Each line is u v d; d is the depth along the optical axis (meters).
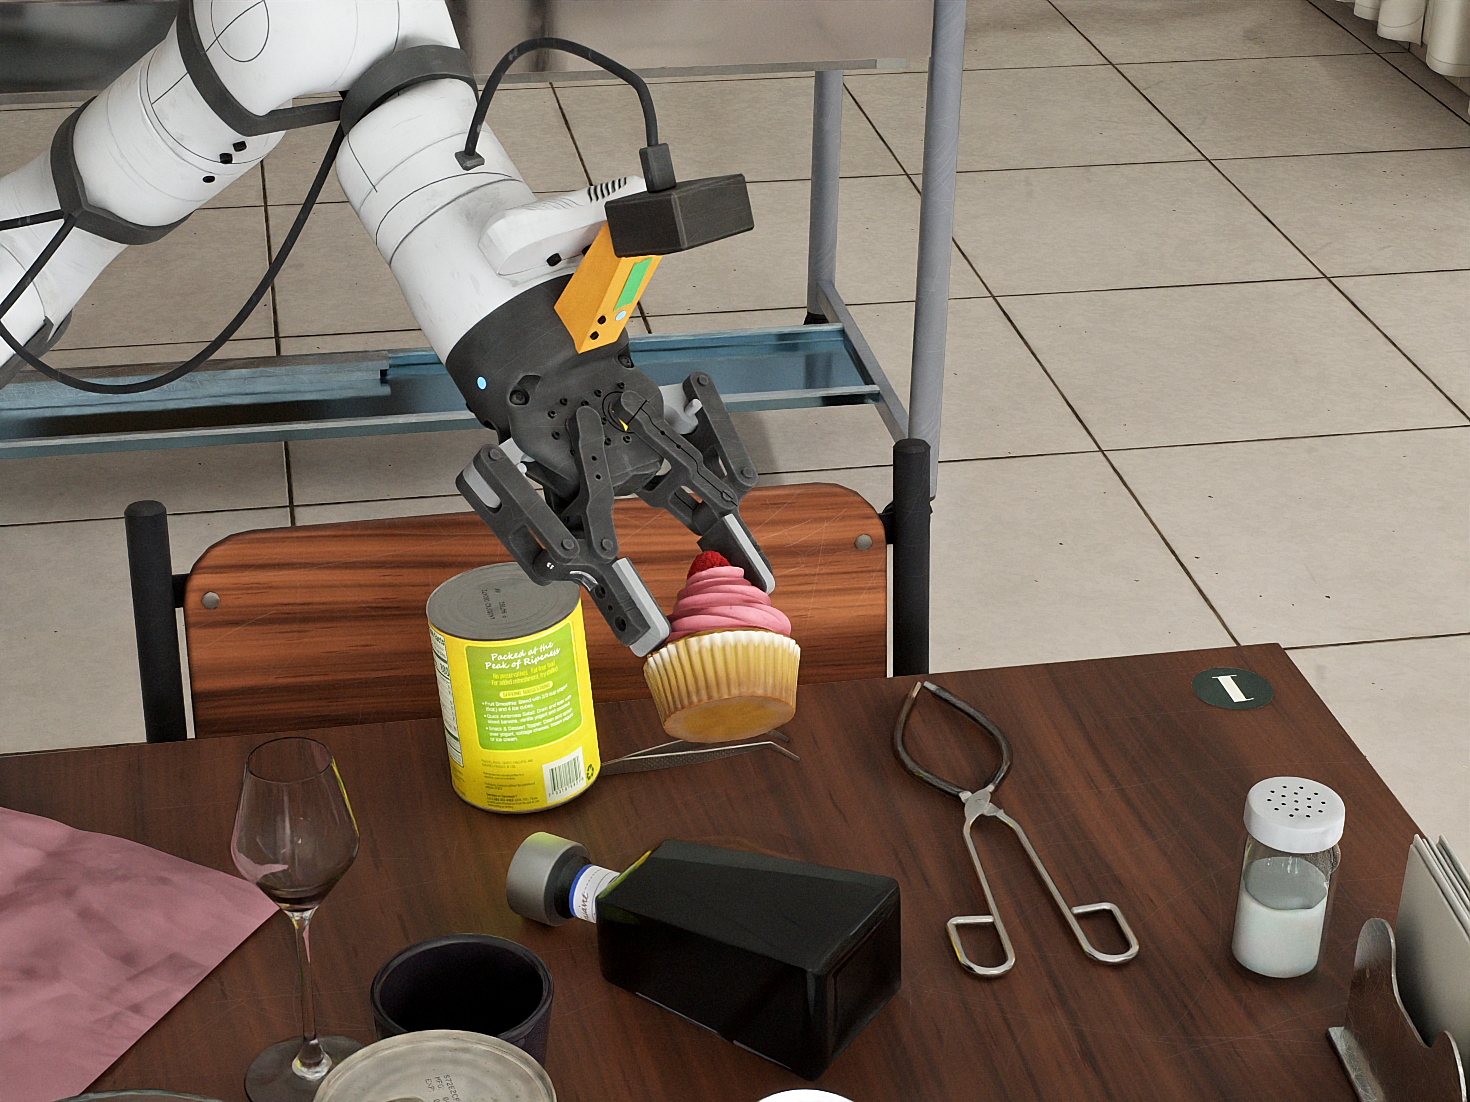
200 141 1.186
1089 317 3.776
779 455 3.360
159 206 1.229
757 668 1.066
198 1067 1.127
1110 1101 1.118
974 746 1.365
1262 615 3.016
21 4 2.639
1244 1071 1.138
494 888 1.246
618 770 1.333
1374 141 4.474
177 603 1.417
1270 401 3.534
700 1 2.769
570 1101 1.112
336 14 1.120
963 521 3.208
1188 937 1.222
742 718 1.085
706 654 1.063
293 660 1.428
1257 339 3.718
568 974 1.189
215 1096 1.111
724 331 3.398
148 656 1.406
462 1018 1.080
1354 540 3.183
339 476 3.285
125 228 1.246
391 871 1.257
